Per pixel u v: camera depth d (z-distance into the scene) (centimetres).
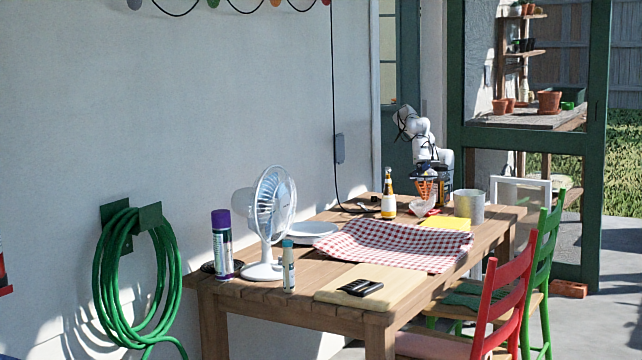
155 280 260.4
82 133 227.9
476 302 312.4
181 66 262.6
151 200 256.3
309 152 340.0
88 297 235.6
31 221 215.8
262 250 265.5
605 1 407.9
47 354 224.2
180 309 273.2
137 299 254.8
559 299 437.1
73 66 223.1
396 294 238.4
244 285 256.6
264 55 303.7
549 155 442.5
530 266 258.6
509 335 252.6
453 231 287.5
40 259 218.8
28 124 211.6
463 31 456.4
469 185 507.3
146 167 252.5
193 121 271.7
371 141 390.2
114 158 240.4
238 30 289.0
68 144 223.6
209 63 275.2
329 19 345.6
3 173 206.5
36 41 211.9
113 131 238.3
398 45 473.9
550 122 483.3
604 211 620.5
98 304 229.8
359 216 337.1
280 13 312.4
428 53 473.1
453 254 273.8
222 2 278.9
